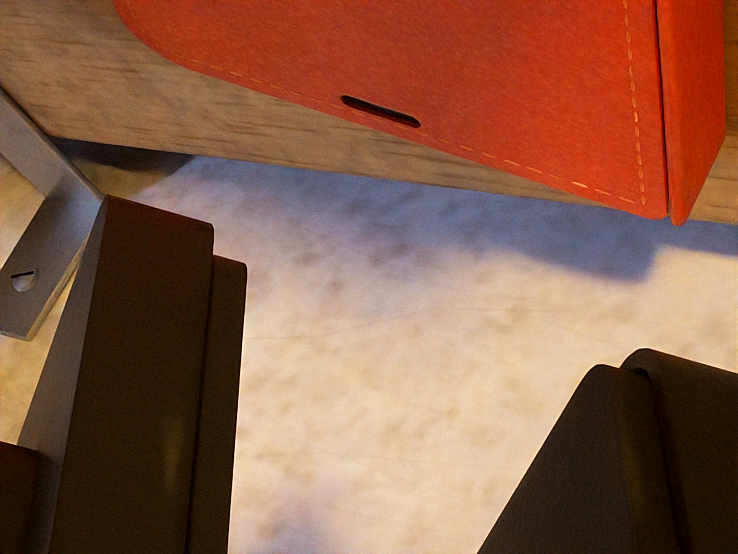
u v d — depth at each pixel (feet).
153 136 1.055
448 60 0.722
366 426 0.973
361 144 0.941
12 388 1.127
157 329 0.258
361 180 1.083
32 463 0.268
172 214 0.281
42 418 0.283
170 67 0.966
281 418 1.005
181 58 0.830
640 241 0.955
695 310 0.913
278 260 1.078
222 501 0.243
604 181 0.748
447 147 0.785
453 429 0.944
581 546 0.286
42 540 0.232
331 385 1.001
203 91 0.973
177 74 0.969
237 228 1.111
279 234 1.090
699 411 0.288
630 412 0.288
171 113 1.016
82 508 0.228
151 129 1.047
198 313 0.263
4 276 1.182
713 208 0.831
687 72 0.669
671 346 0.907
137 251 0.269
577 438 0.300
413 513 0.925
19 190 1.239
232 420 0.255
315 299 1.045
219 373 0.262
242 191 1.128
